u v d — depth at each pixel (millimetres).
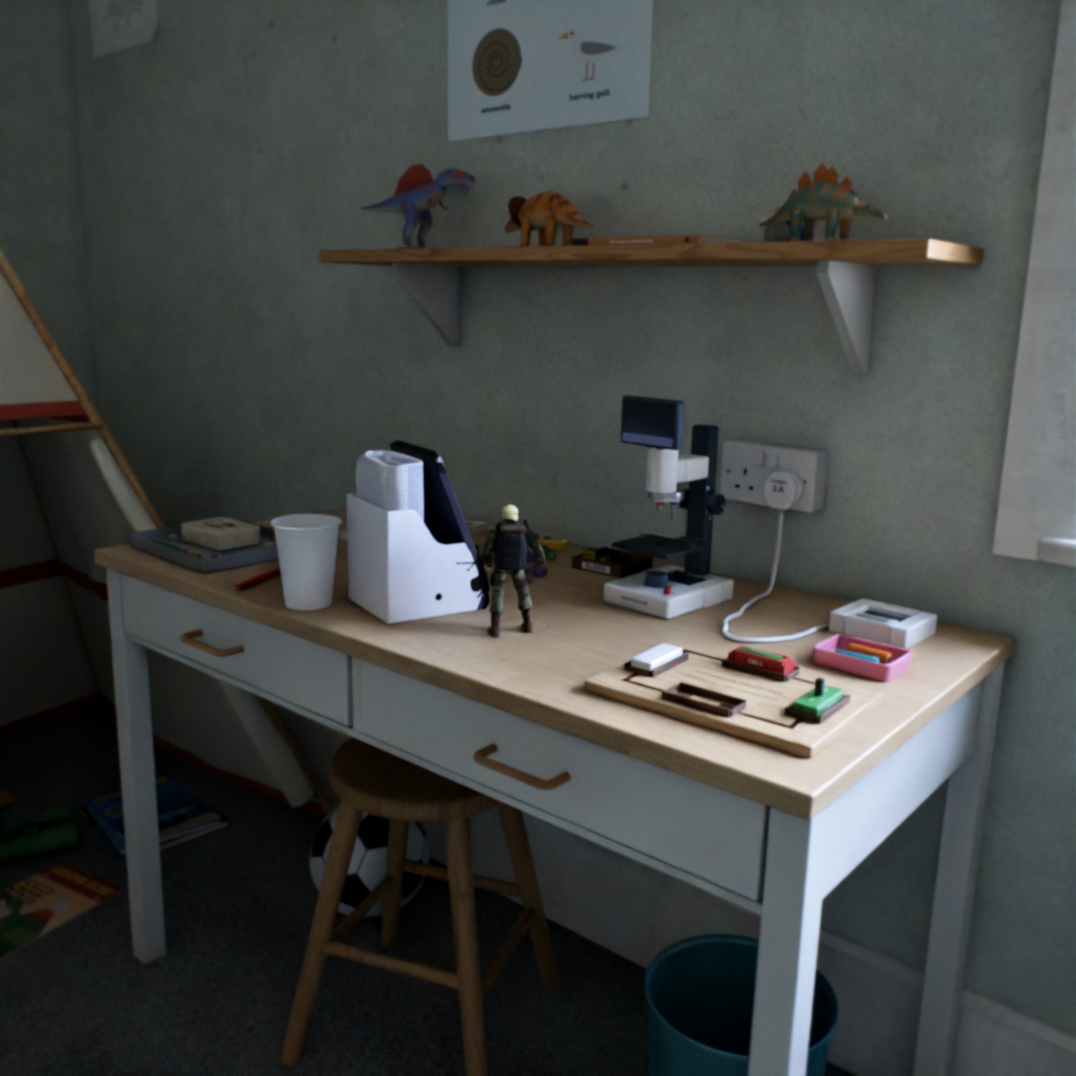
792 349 1440
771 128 1411
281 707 2368
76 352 2684
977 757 1280
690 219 1512
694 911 1676
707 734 966
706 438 1381
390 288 1944
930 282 1306
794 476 1411
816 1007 1335
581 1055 1556
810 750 917
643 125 1539
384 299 1959
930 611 1371
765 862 919
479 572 1234
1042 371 1214
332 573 1326
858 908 1508
